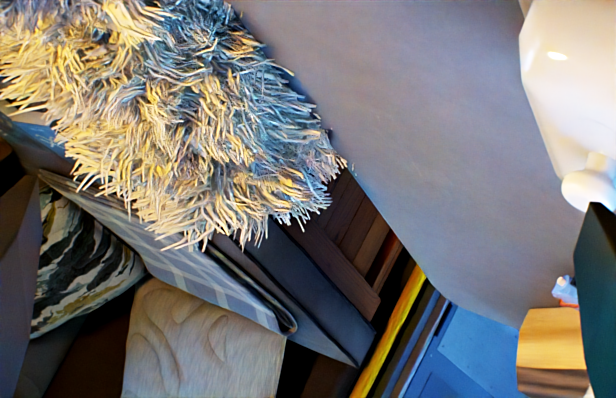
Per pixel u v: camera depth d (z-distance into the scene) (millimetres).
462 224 932
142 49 766
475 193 857
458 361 3209
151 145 853
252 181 890
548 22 495
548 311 1011
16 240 153
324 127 884
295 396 2997
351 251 2922
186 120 845
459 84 707
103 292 2821
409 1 643
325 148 925
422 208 943
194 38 780
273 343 2787
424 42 679
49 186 2589
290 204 912
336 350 2859
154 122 788
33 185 164
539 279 962
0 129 2256
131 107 812
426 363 3124
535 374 1006
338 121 859
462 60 677
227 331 2827
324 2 694
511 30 618
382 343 3014
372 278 3019
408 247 1056
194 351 2848
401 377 3081
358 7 679
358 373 3077
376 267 3027
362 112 821
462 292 1103
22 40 762
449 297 1140
